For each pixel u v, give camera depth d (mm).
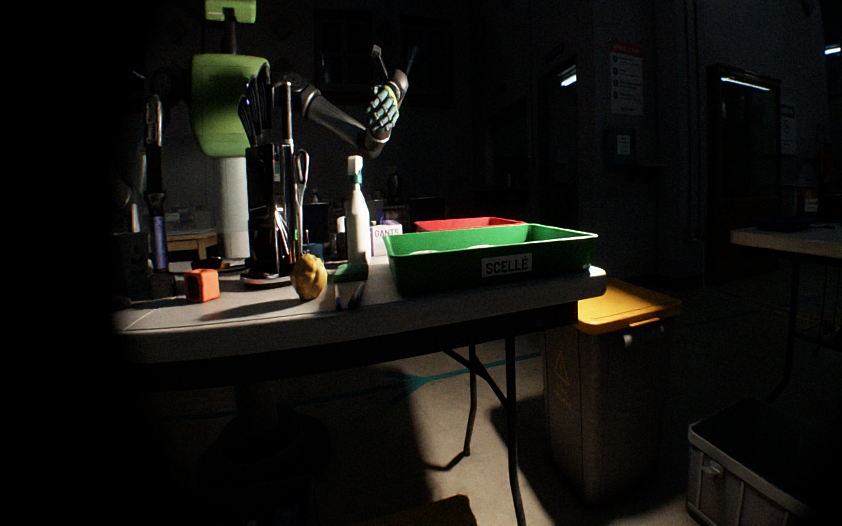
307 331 540
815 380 1658
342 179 6108
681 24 3282
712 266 3370
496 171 6509
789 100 4268
